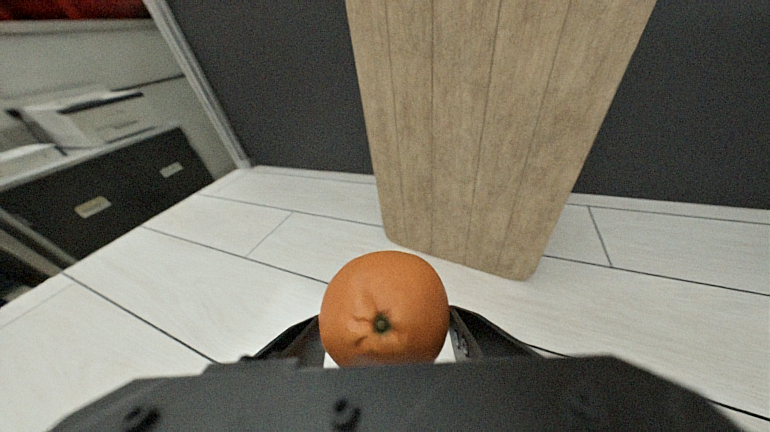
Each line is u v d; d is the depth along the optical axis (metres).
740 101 0.302
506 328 0.274
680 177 0.372
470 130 0.229
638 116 0.347
